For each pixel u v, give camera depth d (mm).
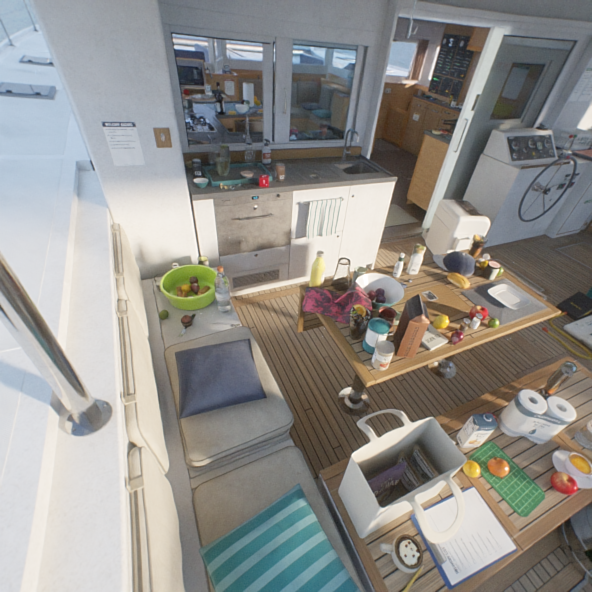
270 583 976
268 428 1401
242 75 5993
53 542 751
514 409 1496
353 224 2817
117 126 1674
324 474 1355
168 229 2117
